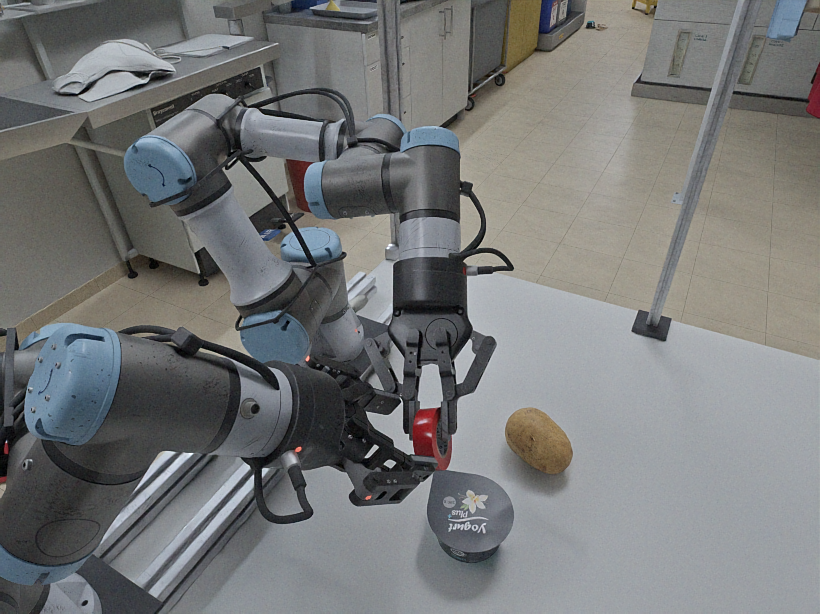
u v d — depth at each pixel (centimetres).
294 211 302.6
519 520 72.7
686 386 90.6
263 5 233.8
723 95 76.0
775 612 63.0
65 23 205.7
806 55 375.2
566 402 88.6
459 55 367.3
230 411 33.6
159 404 30.3
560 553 69.1
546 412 87.1
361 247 271.5
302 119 71.2
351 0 309.9
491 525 65.8
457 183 55.8
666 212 290.8
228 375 34.2
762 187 310.3
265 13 288.1
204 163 62.0
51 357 29.1
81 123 161.5
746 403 87.5
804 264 250.1
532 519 72.8
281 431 36.5
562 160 346.2
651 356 96.4
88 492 30.8
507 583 66.4
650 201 300.8
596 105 424.5
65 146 218.0
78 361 27.6
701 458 79.6
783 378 91.5
